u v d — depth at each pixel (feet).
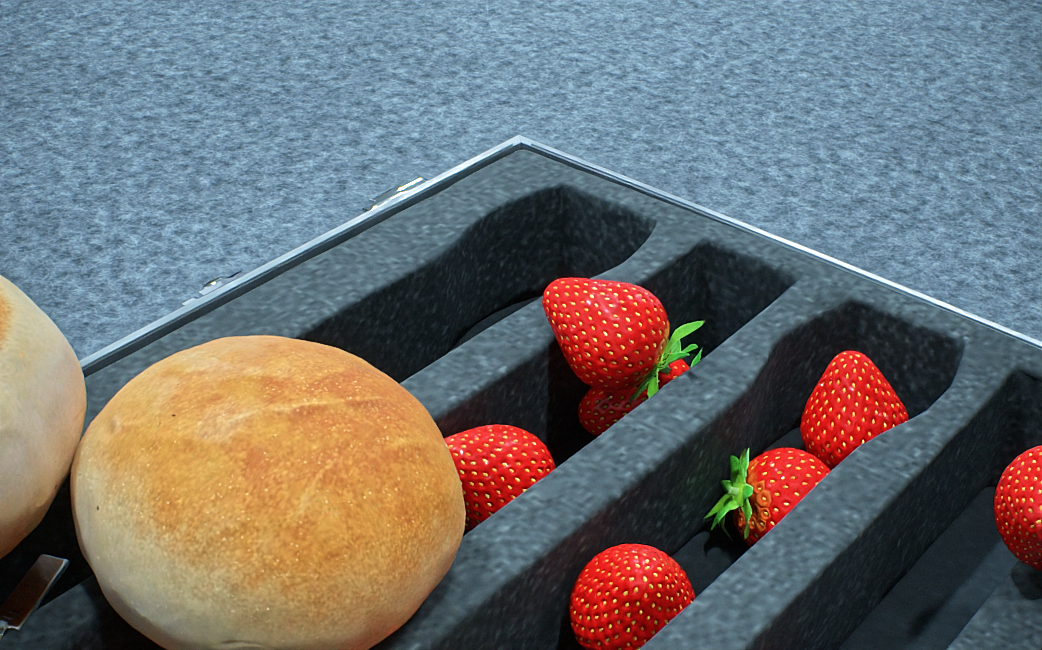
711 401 1.673
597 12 3.013
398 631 1.364
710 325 1.989
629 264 1.889
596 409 1.784
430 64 2.770
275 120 2.557
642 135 2.595
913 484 1.594
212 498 1.234
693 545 1.720
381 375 1.374
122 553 1.253
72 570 1.573
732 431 1.702
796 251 1.939
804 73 2.846
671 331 1.966
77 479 1.314
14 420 1.257
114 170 2.390
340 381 1.323
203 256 2.203
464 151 2.509
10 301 1.318
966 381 1.730
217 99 2.608
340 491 1.253
